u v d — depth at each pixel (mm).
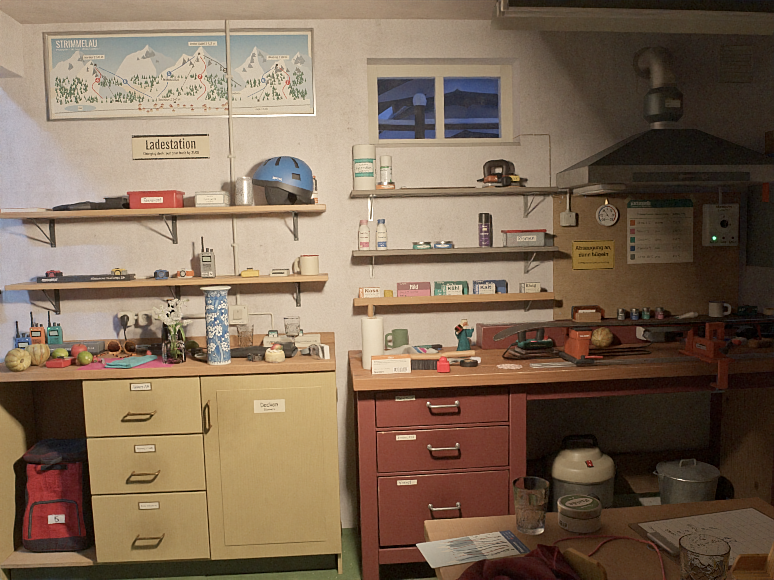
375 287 2982
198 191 2989
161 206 2786
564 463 2923
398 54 3001
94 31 2874
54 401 3013
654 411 3258
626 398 3240
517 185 2961
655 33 3084
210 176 2987
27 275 2963
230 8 2776
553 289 3147
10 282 2960
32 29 2866
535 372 2543
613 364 2625
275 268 3048
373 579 2622
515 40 3036
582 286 3148
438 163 3061
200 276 3024
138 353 2911
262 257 3039
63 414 3021
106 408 2591
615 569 1244
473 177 3080
